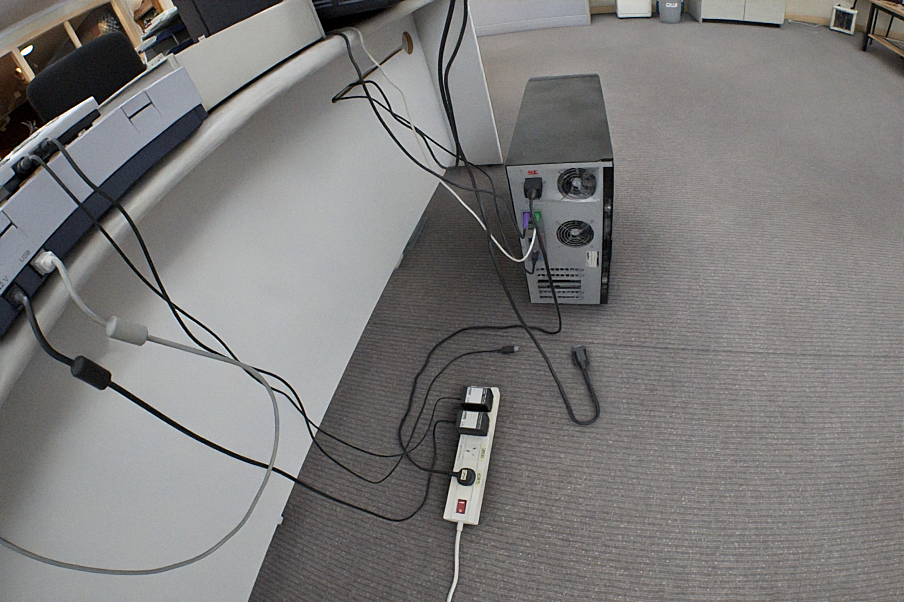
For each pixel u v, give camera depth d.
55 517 0.269
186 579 0.436
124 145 0.243
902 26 1.952
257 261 0.631
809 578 0.421
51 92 0.822
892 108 1.271
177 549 0.435
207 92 0.354
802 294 0.796
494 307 1.000
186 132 0.303
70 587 0.257
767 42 2.050
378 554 0.643
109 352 0.377
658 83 1.746
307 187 0.739
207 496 0.510
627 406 0.745
